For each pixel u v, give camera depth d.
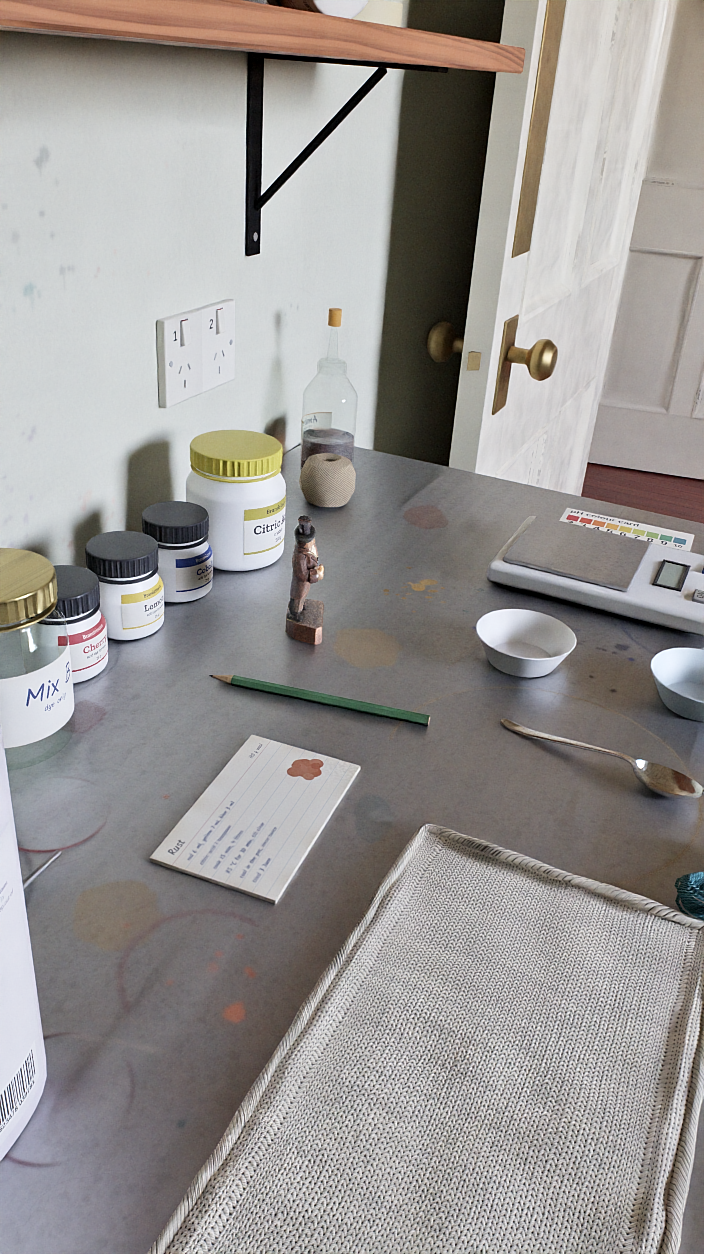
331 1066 0.431
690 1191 0.399
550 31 1.075
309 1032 0.444
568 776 0.632
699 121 3.224
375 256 1.207
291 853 0.549
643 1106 0.425
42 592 0.561
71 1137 0.401
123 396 0.822
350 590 0.835
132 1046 0.439
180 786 0.597
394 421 1.417
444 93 1.269
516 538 0.899
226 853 0.545
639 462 3.788
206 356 0.905
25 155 0.656
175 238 0.830
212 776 0.607
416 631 0.782
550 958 0.495
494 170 1.114
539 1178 0.395
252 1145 0.396
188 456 0.939
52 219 0.694
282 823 0.570
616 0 1.299
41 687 0.579
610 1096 0.429
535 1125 0.414
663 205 3.360
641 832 0.589
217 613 0.785
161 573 0.779
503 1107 0.421
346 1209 0.379
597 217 1.565
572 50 1.197
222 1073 0.431
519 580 0.843
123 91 0.725
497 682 0.724
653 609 0.803
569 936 0.507
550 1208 0.385
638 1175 0.397
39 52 0.643
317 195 1.034
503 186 1.117
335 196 1.071
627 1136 0.410
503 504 1.027
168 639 0.745
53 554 0.793
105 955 0.482
